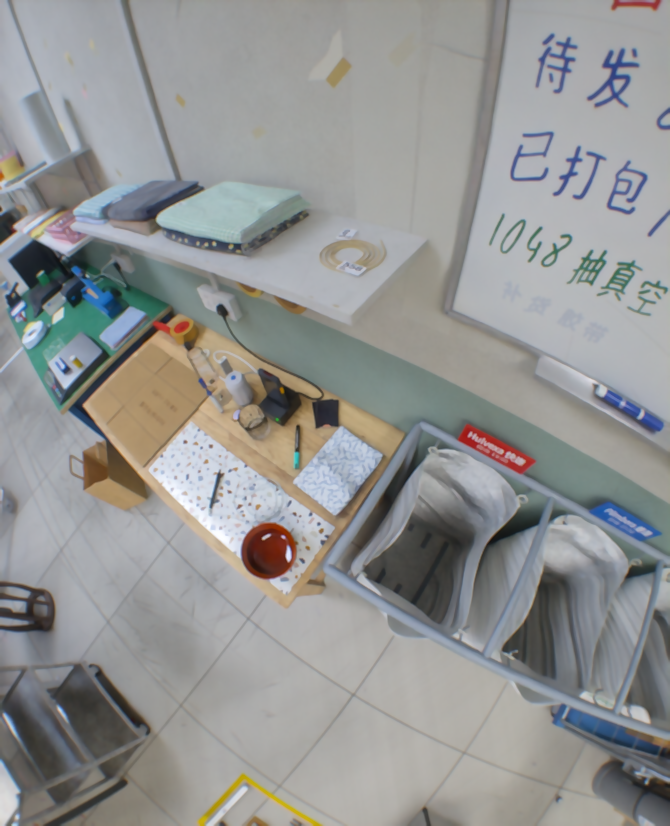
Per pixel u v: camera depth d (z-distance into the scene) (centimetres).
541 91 19.4
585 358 40.3
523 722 93.6
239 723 101.3
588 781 68.2
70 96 49.7
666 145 15.5
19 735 53.7
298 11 22.4
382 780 85.7
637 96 14.0
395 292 56.0
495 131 25.6
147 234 51.3
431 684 109.5
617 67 13.1
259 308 88.5
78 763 54.1
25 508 156.6
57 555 141.3
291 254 42.2
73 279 138.4
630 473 49.9
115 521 154.1
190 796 77.3
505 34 16.4
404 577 124.9
